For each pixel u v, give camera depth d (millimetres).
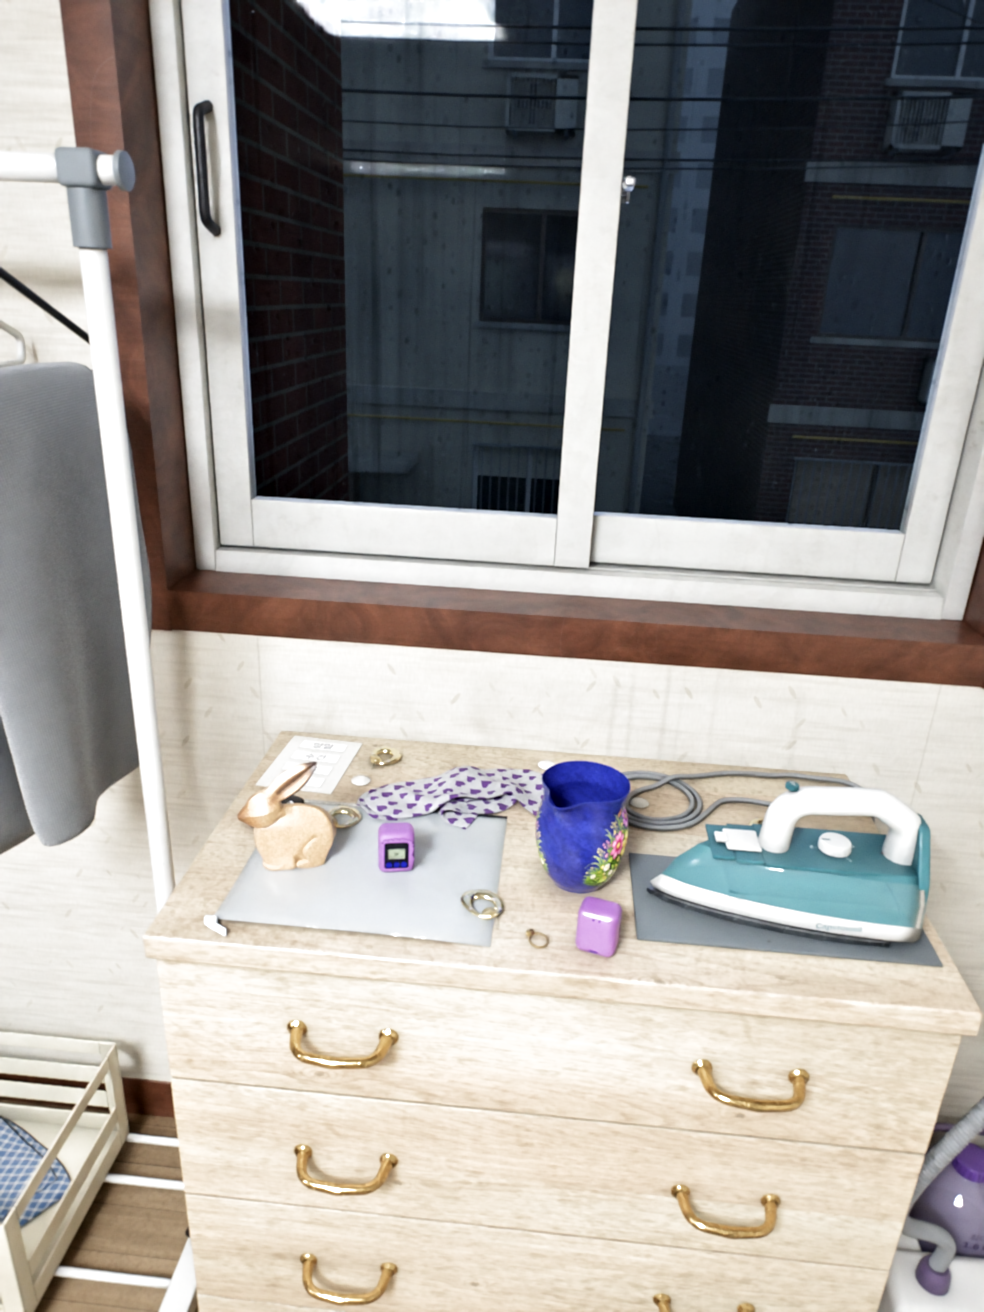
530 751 1262
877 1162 931
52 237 1079
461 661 1239
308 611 1222
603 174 1102
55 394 956
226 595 1223
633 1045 900
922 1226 1128
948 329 1172
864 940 900
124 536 950
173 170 1123
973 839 1275
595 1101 932
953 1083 1440
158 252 1132
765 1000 841
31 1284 1242
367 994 904
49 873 1435
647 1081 916
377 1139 978
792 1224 974
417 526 1287
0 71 1018
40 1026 1560
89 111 1019
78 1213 1363
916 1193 1040
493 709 1262
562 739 1271
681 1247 1004
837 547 1282
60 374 980
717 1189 964
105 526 1037
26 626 904
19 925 1480
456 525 1282
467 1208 1007
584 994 856
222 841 1028
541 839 949
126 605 979
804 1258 992
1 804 1012
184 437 1249
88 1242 1394
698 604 1270
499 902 937
